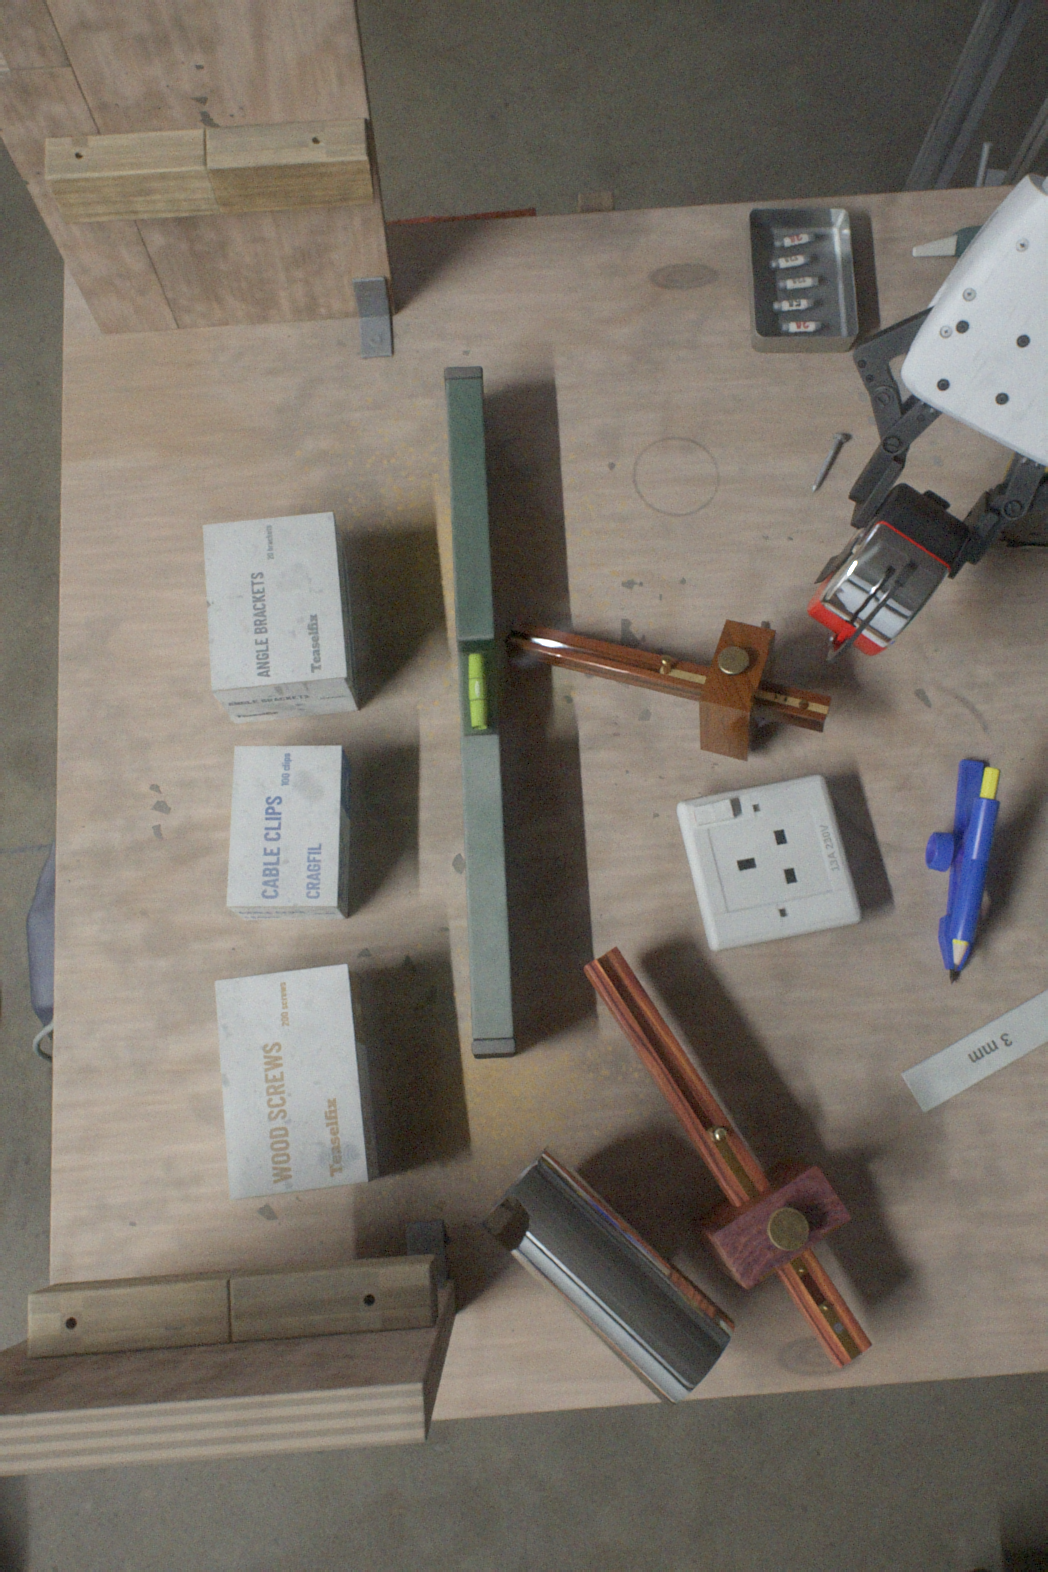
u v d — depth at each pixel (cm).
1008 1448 138.8
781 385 81.6
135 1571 136.0
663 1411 139.8
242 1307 52.5
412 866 73.8
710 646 77.1
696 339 82.4
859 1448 138.8
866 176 179.7
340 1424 41.3
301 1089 65.2
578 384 81.6
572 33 186.0
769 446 80.5
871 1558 136.2
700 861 71.1
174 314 81.2
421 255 84.1
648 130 181.7
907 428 61.5
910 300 83.1
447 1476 138.2
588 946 72.6
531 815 74.5
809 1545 136.5
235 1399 41.4
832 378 81.7
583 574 78.3
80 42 60.7
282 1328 52.3
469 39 185.8
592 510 79.4
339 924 73.0
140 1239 68.7
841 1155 69.7
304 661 70.5
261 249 75.8
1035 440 59.3
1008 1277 68.1
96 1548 136.6
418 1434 41.2
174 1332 52.3
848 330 82.1
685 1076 66.1
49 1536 136.9
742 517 79.3
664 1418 139.6
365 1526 137.0
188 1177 69.5
